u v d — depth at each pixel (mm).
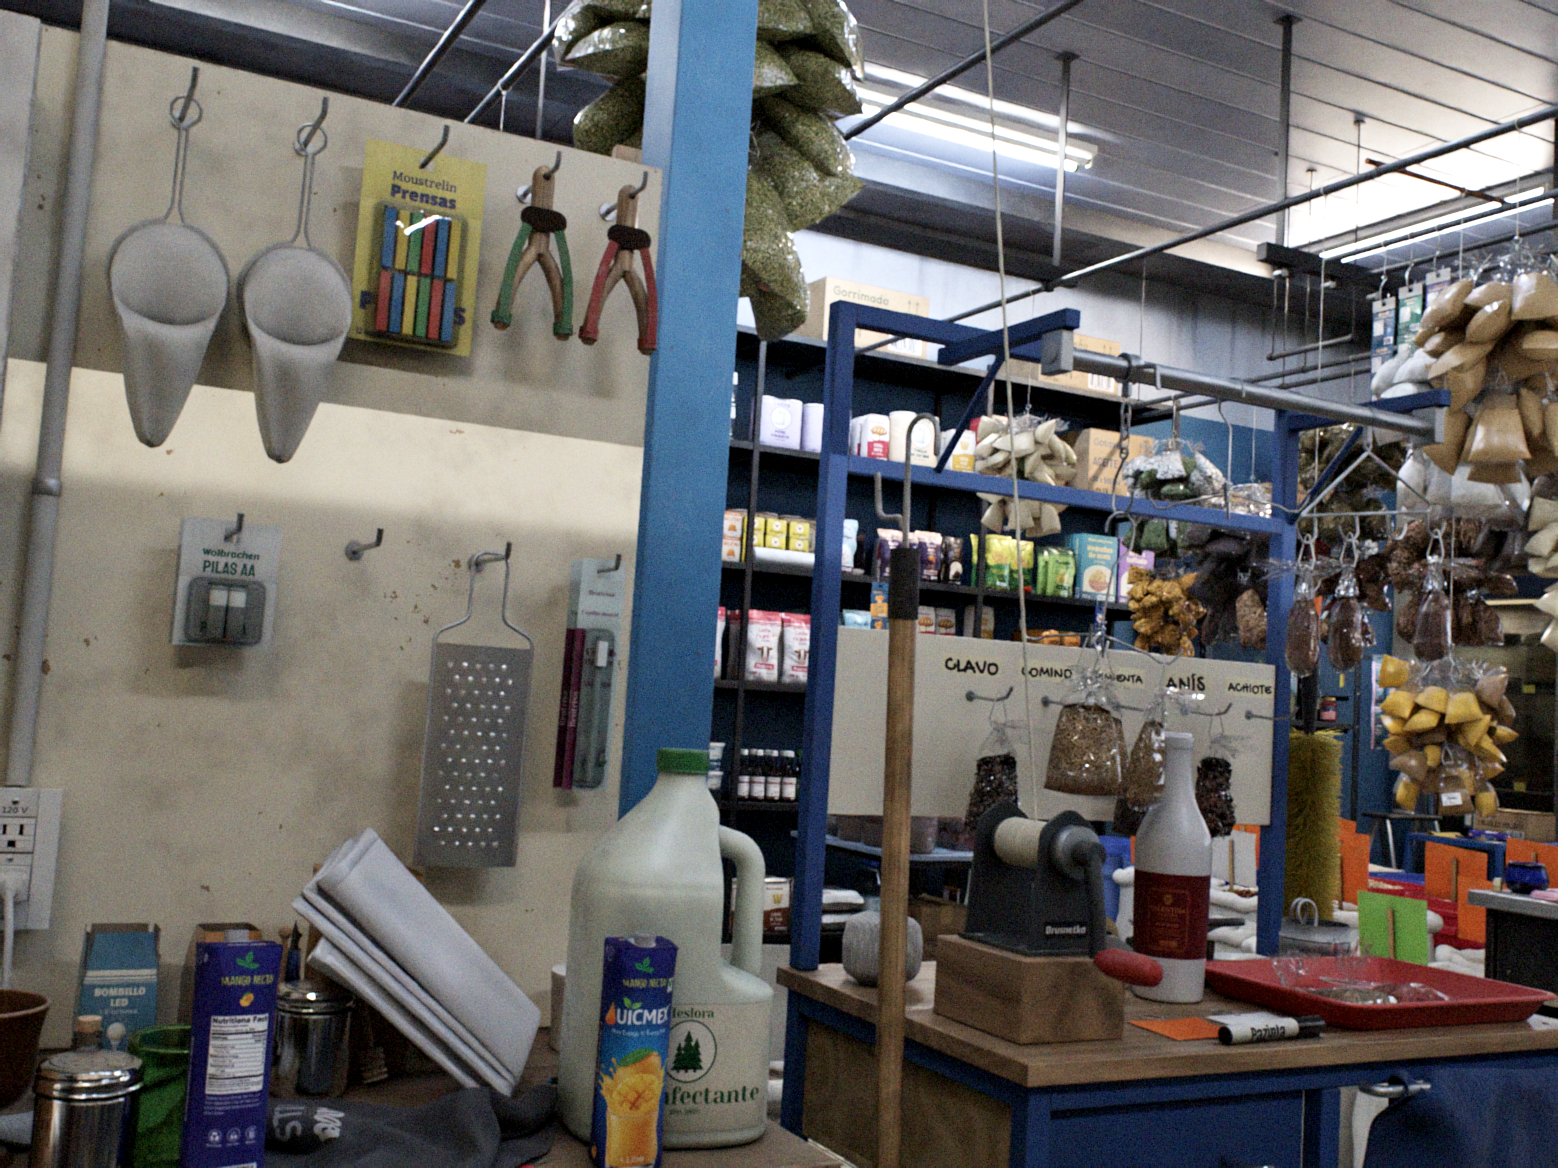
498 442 1531
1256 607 5488
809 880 1676
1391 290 4505
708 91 1802
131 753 1362
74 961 1333
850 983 1608
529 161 1560
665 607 1747
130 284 1322
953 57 4808
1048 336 1598
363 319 1445
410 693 1479
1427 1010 1545
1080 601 6284
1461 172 5508
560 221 1496
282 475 1433
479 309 1528
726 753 5967
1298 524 5266
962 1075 1383
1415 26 4407
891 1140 1357
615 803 1572
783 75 2137
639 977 1089
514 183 1551
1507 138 5175
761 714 6045
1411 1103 1473
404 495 1485
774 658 5643
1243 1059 1395
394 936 1222
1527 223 5998
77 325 1357
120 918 1352
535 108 5445
